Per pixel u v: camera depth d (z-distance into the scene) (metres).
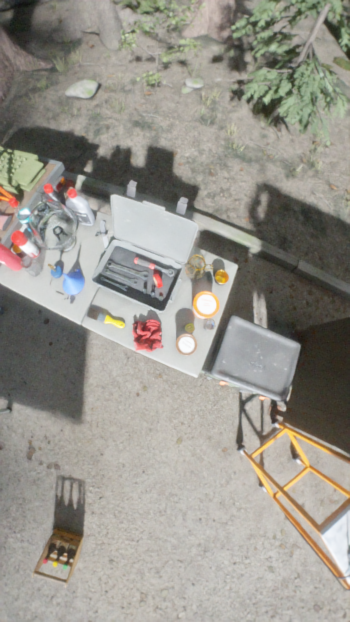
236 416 1.554
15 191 1.300
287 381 1.056
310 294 1.804
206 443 1.504
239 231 1.828
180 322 0.978
